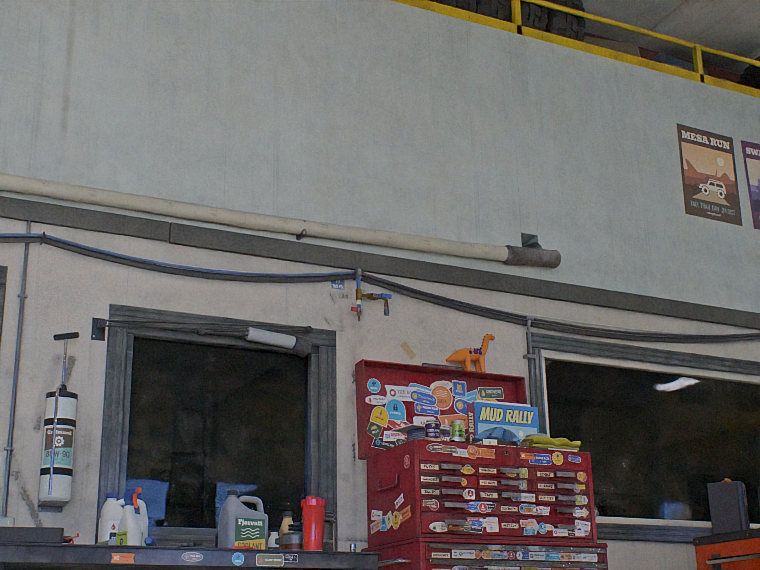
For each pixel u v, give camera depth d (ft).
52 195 16.071
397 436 17.528
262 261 17.523
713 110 23.227
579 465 16.724
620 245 20.969
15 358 15.325
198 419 28.712
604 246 20.783
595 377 26.304
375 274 18.386
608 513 32.733
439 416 17.998
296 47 18.975
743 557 17.143
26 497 14.916
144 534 14.560
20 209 15.943
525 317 19.314
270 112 18.365
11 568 14.057
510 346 19.184
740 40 27.571
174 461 27.731
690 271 21.586
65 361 15.378
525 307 19.572
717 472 32.936
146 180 17.017
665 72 23.083
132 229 16.619
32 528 11.537
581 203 20.838
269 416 24.640
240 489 25.707
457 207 19.517
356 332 17.908
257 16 18.802
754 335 21.699
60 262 16.062
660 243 21.446
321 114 18.805
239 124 18.035
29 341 15.535
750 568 17.316
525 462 16.308
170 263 16.778
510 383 18.853
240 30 18.569
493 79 20.755
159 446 28.049
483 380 18.626
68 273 16.067
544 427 18.931
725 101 23.477
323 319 17.709
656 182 21.874
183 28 18.089
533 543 15.760
